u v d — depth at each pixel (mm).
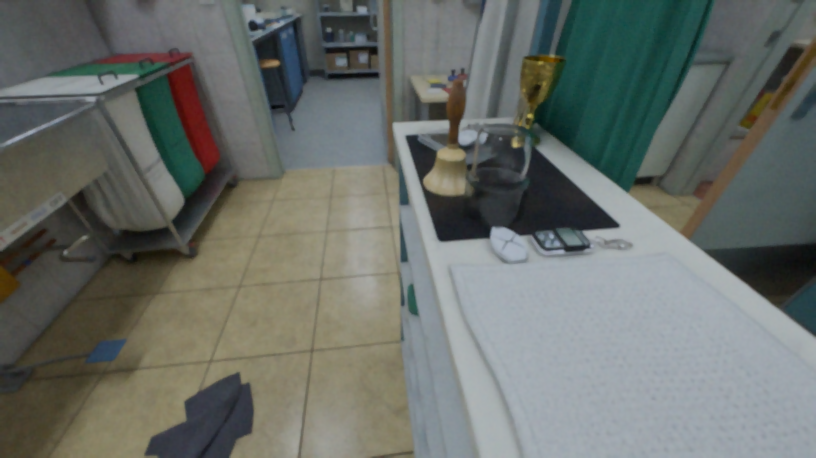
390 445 1076
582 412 239
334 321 1475
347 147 3057
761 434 227
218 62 2047
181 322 1476
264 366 1303
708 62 1872
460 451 413
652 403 244
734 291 337
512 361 271
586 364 270
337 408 1172
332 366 1301
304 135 3309
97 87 1271
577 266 361
